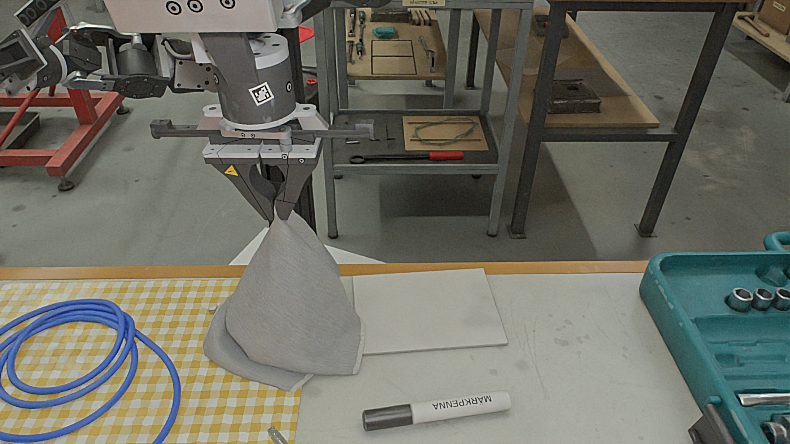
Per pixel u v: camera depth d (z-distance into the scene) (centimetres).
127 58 82.9
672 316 55.0
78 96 240.7
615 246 209.5
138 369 53.2
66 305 58.9
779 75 339.0
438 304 60.2
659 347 56.7
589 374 53.9
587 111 195.4
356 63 234.0
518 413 50.4
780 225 221.7
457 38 215.6
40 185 233.1
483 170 194.4
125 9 30.4
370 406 50.7
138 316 58.4
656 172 250.5
